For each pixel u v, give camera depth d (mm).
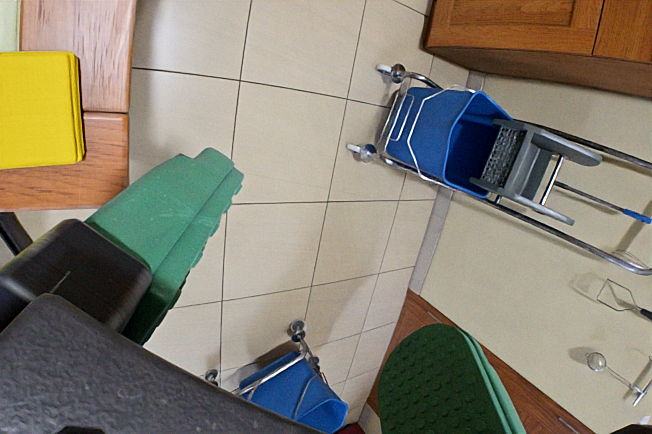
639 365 838
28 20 140
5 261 583
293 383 1193
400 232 1583
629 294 887
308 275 1370
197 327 1177
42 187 179
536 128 866
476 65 1230
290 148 1095
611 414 896
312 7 934
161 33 756
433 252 1652
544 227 963
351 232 1403
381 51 1126
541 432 1119
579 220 1042
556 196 1116
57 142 159
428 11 1158
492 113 1043
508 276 1299
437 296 1641
